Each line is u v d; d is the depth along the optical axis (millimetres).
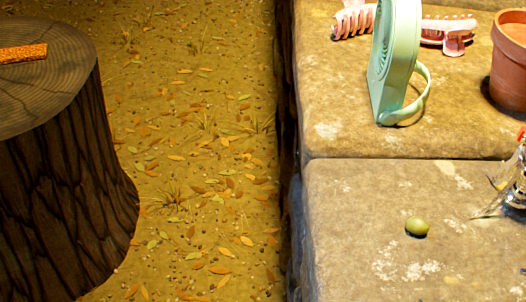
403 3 543
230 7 2161
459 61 764
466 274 487
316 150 584
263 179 1497
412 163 582
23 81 933
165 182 1413
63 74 972
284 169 1260
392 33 542
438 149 624
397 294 455
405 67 564
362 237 493
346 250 479
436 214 534
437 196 553
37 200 937
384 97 598
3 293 1008
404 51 550
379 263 476
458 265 492
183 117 1614
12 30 1043
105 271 1155
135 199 1321
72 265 1079
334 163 557
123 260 1208
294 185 1002
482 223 538
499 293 478
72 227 1041
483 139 640
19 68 958
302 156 619
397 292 457
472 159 644
